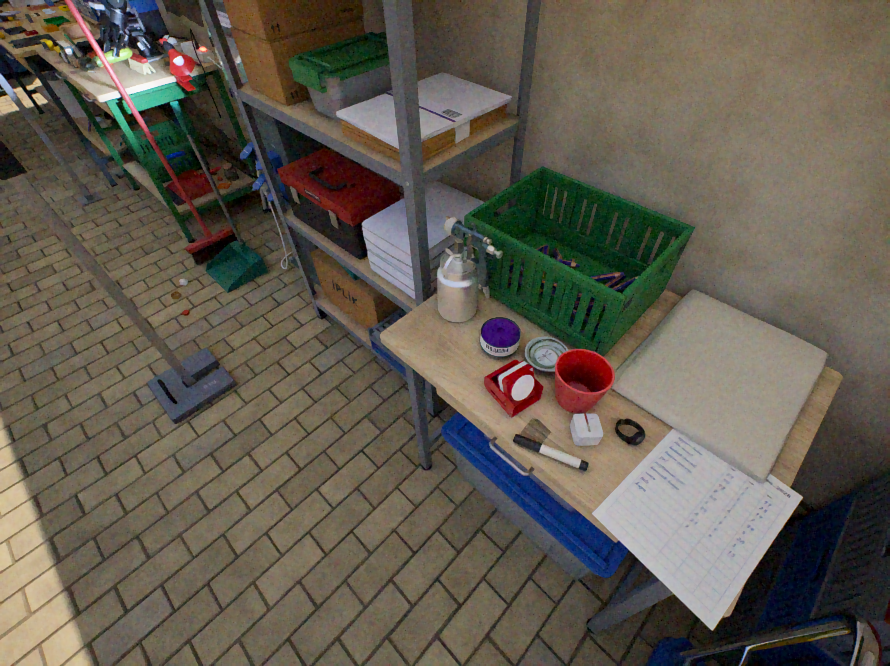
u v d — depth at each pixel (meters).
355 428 1.652
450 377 0.923
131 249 2.440
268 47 1.079
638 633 1.212
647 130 0.983
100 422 1.705
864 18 0.674
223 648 1.214
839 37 0.702
